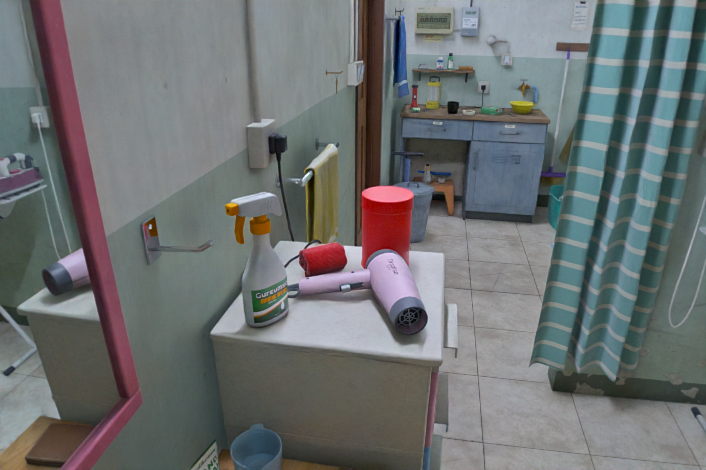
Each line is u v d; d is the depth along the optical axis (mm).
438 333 812
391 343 787
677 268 1805
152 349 678
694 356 1935
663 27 1482
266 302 810
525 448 1826
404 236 979
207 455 720
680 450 1796
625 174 1631
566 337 1900
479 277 3077
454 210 4172
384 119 3305
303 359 802
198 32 736
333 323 838
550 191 3879
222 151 856
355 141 2208
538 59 3805
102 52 528
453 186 4012
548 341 1952
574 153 1663
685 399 2021
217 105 822
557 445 1837
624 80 1579
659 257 1743
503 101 3979
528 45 3778
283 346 793
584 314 1882
